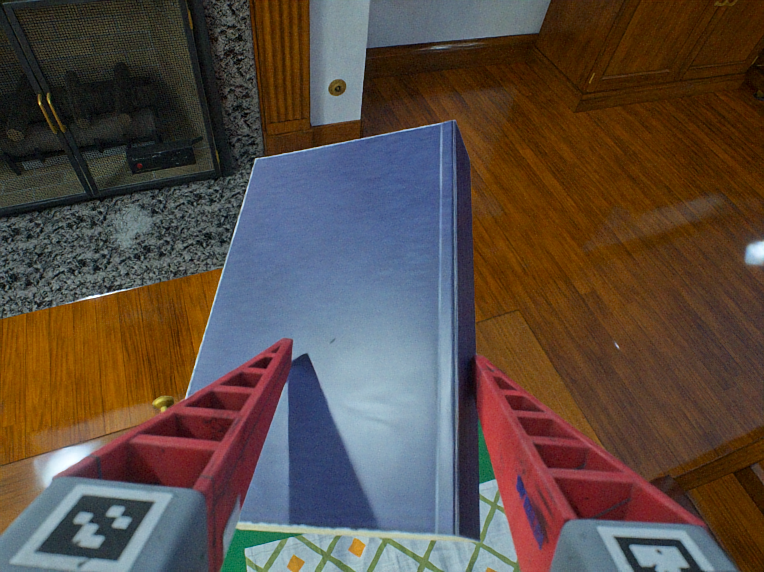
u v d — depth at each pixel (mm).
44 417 1237
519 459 121
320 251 213
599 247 1837
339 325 190
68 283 1474
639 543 86
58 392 1280
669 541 87
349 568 470
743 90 2739
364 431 165
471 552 491
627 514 109
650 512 103
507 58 2542
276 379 154
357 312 191
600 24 2102
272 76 1560
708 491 1325
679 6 2080
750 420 1472
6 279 1456
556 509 96
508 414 135
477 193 1934
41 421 1230
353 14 1542
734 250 1920
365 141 242
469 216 227
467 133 2160
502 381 163
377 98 2239
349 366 179
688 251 1884
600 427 1404
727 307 1736
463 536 144
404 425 162
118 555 73
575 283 1717
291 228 226
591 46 2179
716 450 1401
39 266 1497
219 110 1592
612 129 2321
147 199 1711
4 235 1550
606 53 2137
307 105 1698
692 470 846
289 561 468
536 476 108
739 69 2614
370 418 166
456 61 2436
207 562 94
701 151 2308
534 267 1739
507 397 150
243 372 148
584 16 2172
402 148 231
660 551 85
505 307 1620
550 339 1565
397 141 235
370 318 188
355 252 207
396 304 187
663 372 1540
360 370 177
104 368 1335
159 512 83
